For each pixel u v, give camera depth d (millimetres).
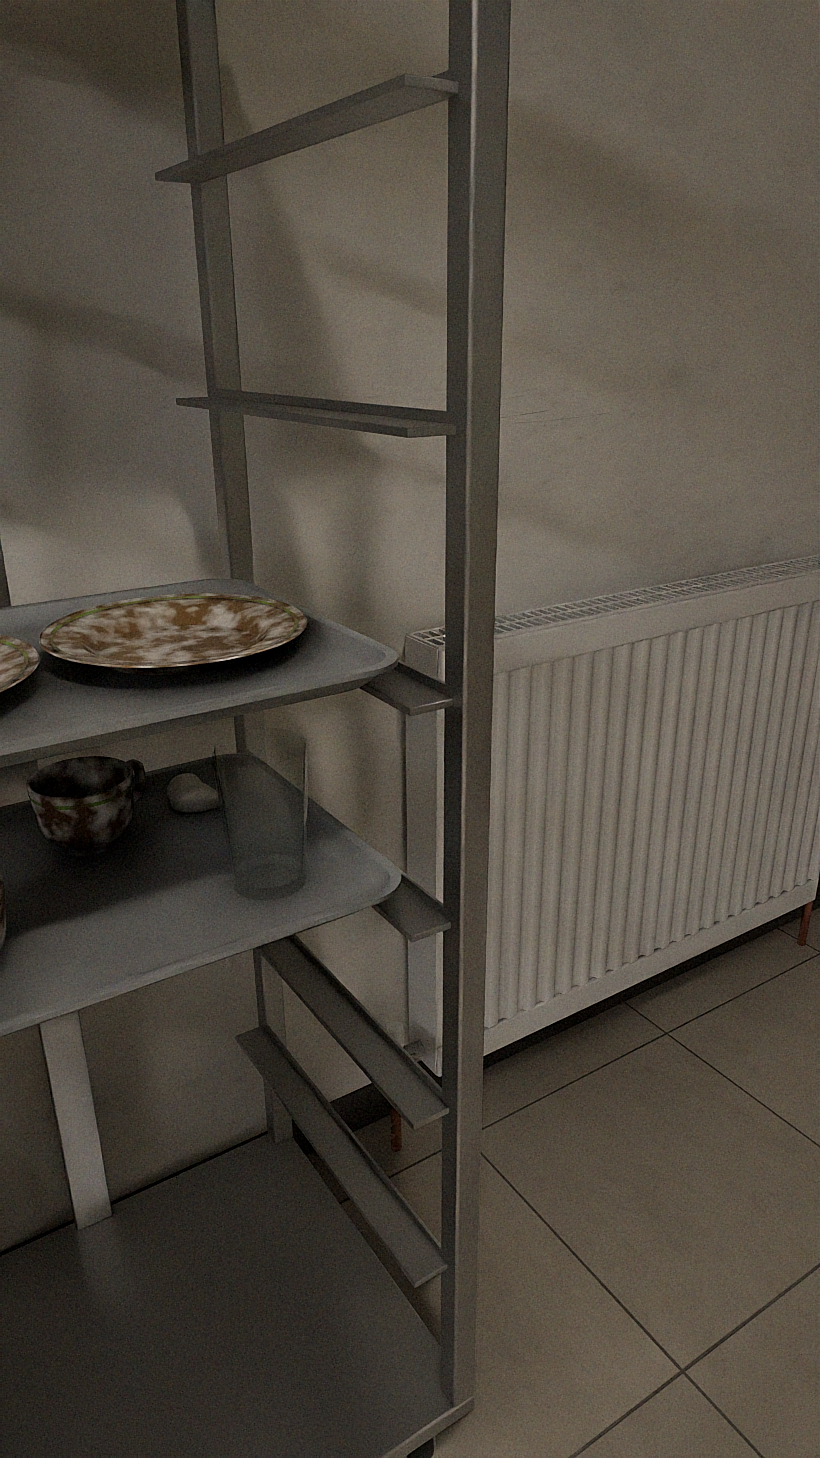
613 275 1167
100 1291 1018
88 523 924
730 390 1336
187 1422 894
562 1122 1397
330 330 995
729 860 1514
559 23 1027
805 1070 1491
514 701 1165
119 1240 1075
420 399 1077
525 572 1238
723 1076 1481
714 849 1487
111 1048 1122
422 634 1123
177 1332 975
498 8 504
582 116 1077
